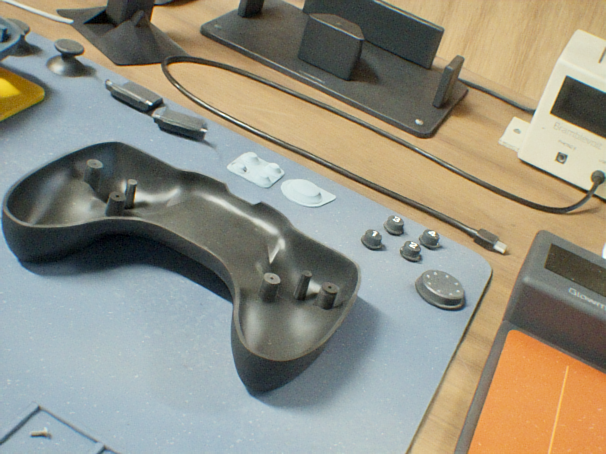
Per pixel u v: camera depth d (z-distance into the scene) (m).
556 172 0.669
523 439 0.403
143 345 0.392
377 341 0.443
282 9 0.789
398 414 0.404
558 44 0.785
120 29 0.634
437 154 0.650
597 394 0.448
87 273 0.420
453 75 0.698
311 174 0.563
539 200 0.637
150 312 0.411
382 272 0.495
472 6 0.802
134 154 0.474
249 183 0.532
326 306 0.425
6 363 0.360
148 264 0.439
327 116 0.648
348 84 0.694
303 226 0.510
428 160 0.637
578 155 0.659
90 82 0.577
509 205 0.617
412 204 0.571
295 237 0.454
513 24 0.794
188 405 0.370
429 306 0.481
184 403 0.370
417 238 0.537
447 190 0.608
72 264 0.422
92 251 0.435
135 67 0.621
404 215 0.562
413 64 0.773
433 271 0.497
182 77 0.630
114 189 0.475
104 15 0.651
